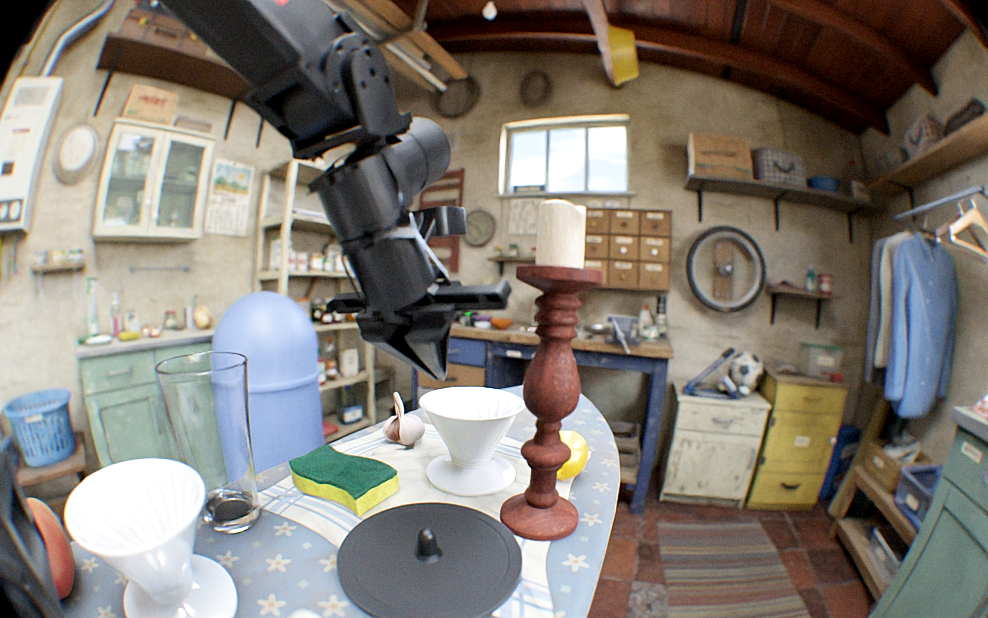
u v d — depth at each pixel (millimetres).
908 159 771
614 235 1940
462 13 1782
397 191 219
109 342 764
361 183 196
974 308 485
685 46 1411
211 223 1449
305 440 1177
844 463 1395
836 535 1083
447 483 360
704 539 1349
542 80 2160
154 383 947
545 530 280
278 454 1077
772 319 1760
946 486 334
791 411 1434
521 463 430
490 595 204
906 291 746
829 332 1605
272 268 1819
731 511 1547
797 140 1544
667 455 1789
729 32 1209
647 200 2004
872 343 952
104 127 654
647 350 1535
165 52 688
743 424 1528
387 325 274
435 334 255
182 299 1347
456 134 2504
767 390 1605
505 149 2396
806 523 1269
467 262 2509
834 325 1586
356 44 152
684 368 2011
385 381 2791
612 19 1523
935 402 691
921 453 742
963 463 285
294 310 1187
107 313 915
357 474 320
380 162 200
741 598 920
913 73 449
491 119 2338
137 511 128
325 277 2341
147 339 948
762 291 1779
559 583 225
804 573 929
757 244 1680
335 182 185
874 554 721
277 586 177
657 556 1285
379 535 257
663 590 1071
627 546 1380
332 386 2066
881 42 500
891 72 629
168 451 986
